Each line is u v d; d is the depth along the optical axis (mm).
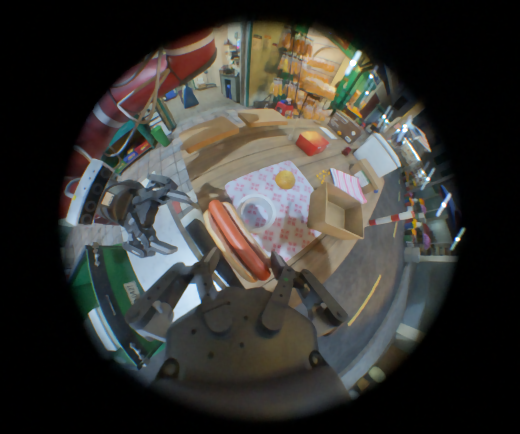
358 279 1071
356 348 721
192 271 68
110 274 199
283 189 301
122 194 69
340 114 391
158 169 1051
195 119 1414
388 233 1439
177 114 1455
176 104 1646
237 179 289
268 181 301
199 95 1892
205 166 290
